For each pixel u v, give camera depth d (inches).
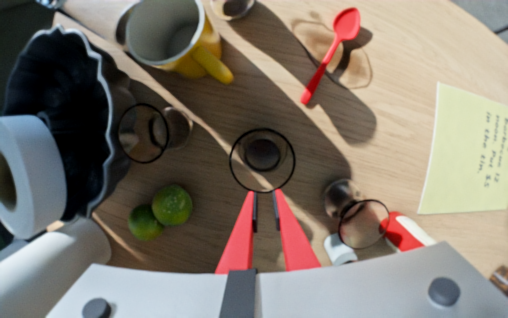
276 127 10.62
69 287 8.76
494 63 8.19
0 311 4.48
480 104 8.98
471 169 9.97
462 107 9.23
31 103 9.35
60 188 7.75
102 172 11.73
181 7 7.61
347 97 9.99
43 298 6.80
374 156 10.52
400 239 8.99
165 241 12.65
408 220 9.57
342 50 9.45
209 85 10.39
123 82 8.96
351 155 10.61
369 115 10.08
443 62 8.86
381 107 9.92
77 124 9.09
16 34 37.39
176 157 11.35
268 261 12.37
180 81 10.44
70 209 9.65
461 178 10.18
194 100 10.61
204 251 12.56
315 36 9.43
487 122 9.15
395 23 8.75
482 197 10.28
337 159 10.72
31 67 8.01
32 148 6.36
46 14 35.89
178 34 9.66
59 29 6.68
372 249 11.75
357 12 8.49
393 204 11.01
